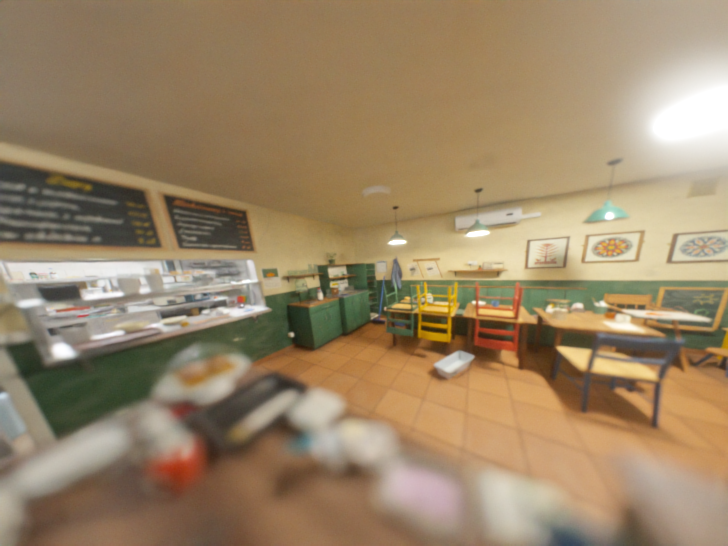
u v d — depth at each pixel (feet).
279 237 8.237
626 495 1.016
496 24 2.006
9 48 2.012
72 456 1.636
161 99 2.683
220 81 2.469
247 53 2.164
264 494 1.354
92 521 1.250
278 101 2.806
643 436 3.930
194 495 1.368
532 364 6.736
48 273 11.349
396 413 4.838
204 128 3.264
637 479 0.917
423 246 10.871
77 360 4.140
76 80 2.370
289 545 1.099
